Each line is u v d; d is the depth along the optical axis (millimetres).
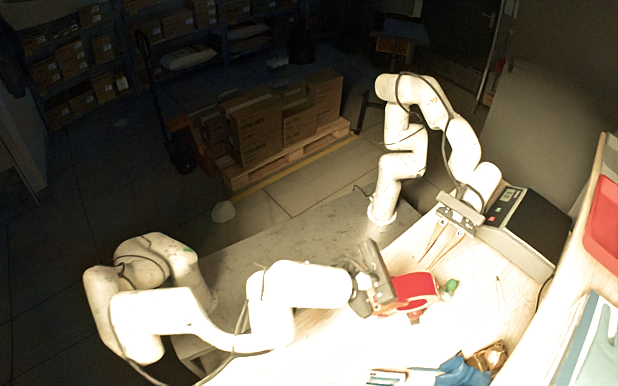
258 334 495
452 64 3874
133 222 2178
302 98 2635
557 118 1965
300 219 1343
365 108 3372
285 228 1307
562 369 253
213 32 4153
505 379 311
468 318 837
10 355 1344
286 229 1304
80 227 2101
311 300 510
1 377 1270
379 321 839
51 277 1759
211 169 2454
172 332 506
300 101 2597
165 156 2713
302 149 2685
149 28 3119
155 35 3222
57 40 2404
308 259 1207
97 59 2890
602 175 550
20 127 1884
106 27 3092
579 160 1904
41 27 2512
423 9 3764
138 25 3051
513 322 814
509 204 1063
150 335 503
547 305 382
